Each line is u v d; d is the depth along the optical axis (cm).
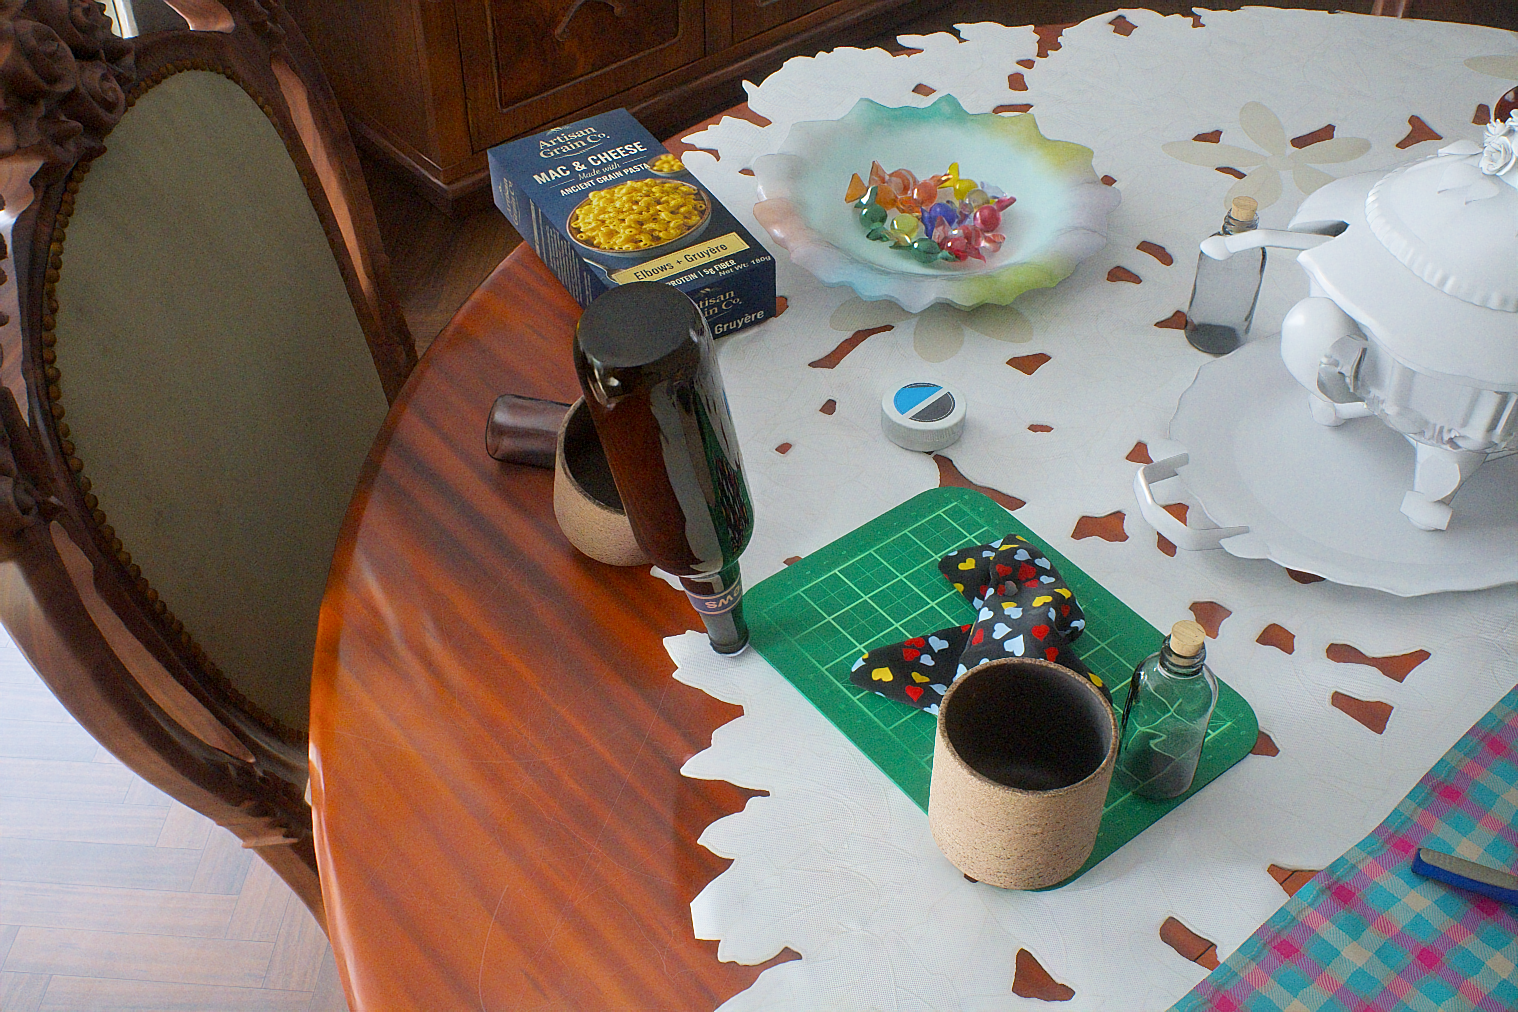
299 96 122.7
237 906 172.9
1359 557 96.9
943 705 79.1
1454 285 88.7
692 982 78.5
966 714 82.2
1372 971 78.9
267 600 104.9
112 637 92.9
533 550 98.1
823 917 80.9
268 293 110.4
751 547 98.2
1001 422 106.0
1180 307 114.4
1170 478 102.5
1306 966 79.1
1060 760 84.1
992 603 91.9
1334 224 95.8
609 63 255.2
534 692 90.6
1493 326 88.0
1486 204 89.8
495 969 78.9
